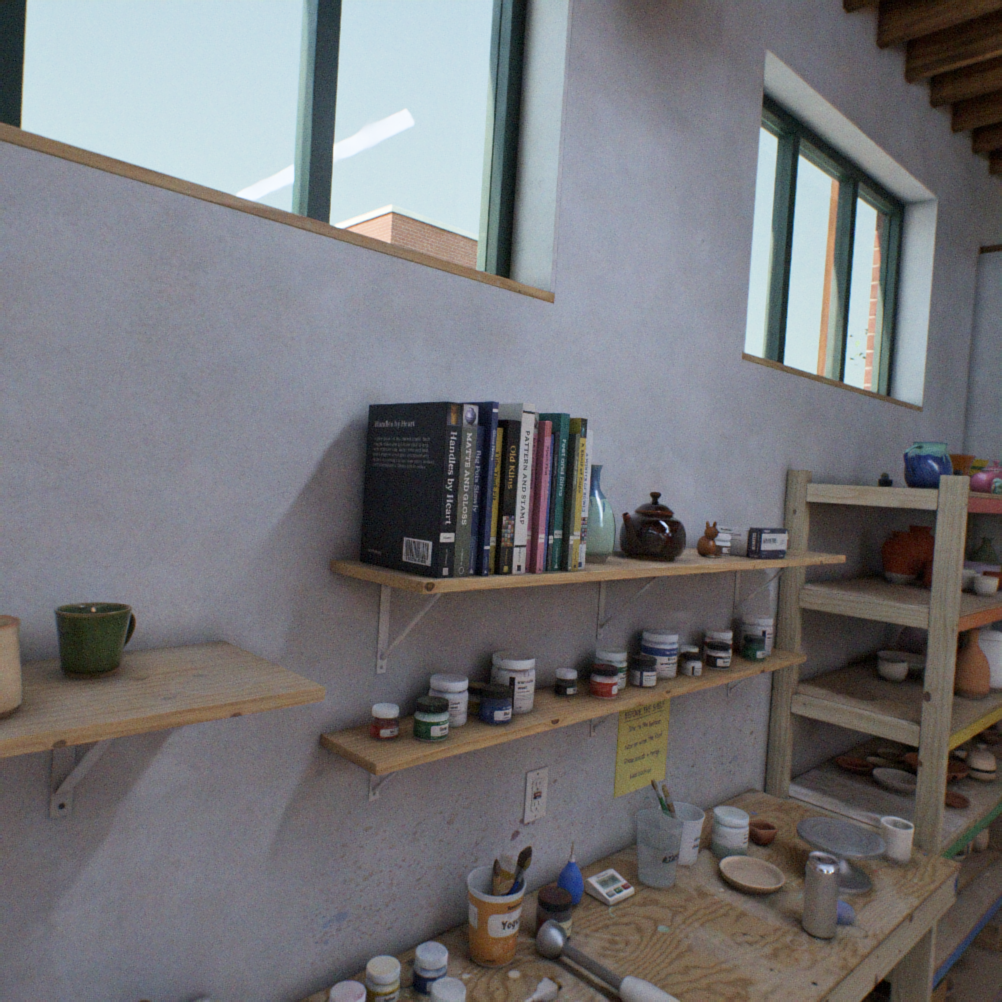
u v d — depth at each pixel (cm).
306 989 134.9
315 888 134.9
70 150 101.8
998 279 357.5
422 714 133.2
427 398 145.2
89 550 106.6
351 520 135.3
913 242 328.9
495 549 127.3
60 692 89.9
